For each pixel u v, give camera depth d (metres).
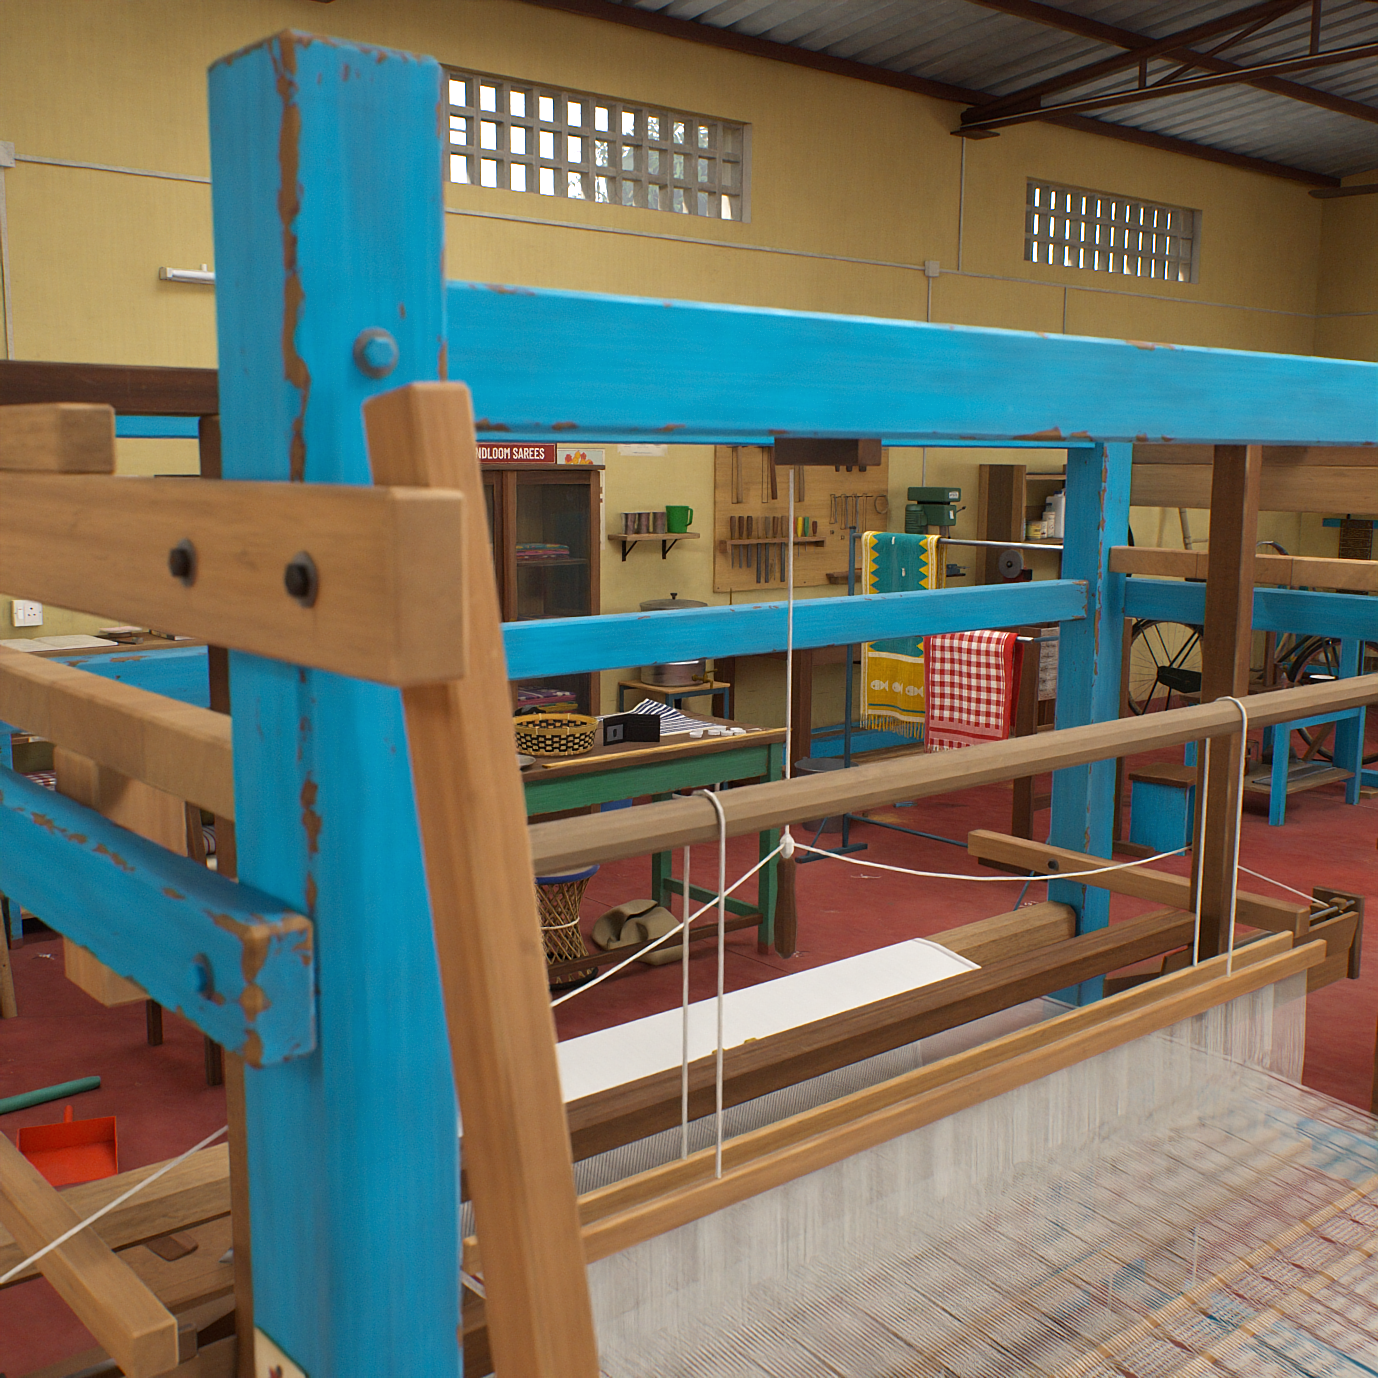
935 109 8.138
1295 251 10.611
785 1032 1.922
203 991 0.753
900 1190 1.651
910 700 6.148
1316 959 2.183
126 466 5.620
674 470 7.286
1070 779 2.821
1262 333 10.465
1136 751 1.859
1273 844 6.751
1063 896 2.857
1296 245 10.610
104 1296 1.318
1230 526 2.339
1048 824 7.085
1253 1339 1.553
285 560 0.648
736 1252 1.499
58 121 5.327
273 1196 0.804
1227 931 2.427
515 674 1.973
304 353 0.706
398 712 0.760
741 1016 2.273
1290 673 8.722
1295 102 8.781
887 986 2.424
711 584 7.523
